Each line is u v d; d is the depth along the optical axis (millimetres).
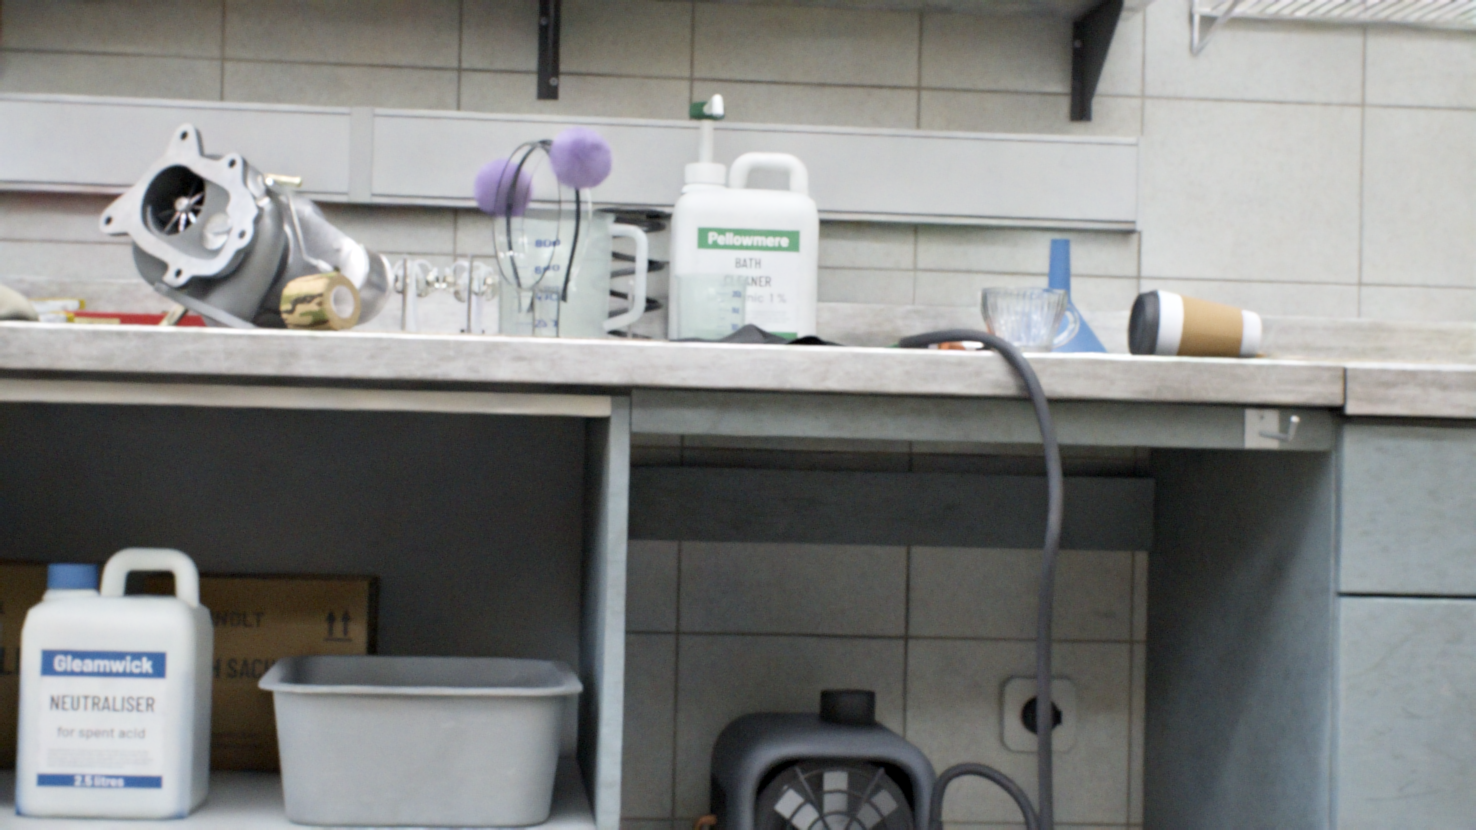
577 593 2552
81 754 2021
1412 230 2667
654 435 2578
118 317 2318
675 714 2574
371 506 2533
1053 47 2632
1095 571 2622
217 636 2365
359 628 2374
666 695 2573
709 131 2478
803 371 1968
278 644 2368
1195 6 2639
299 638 2370
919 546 2604
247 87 2545
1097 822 2616
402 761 2010
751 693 2582
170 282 2091
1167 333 2092
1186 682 2463
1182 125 2644
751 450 2589
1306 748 2099
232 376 1983
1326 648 2056
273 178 2252
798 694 2587
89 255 2524
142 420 2511
